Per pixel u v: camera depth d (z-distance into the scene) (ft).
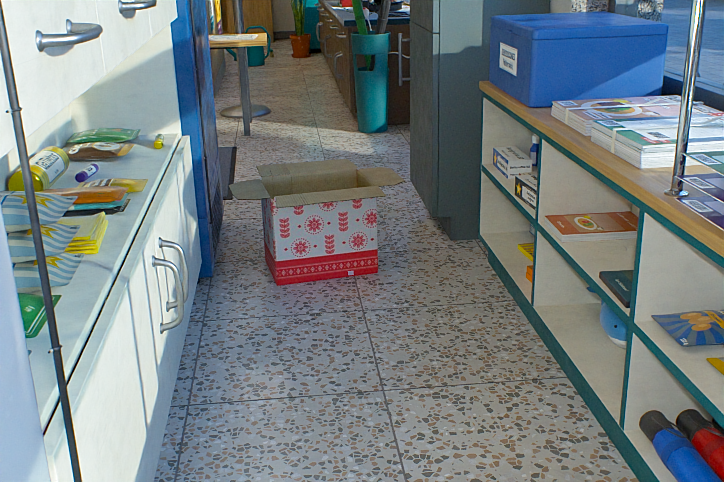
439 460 4.851
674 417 4.559
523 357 6.011
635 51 5.932
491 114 7.273
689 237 3.671
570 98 6.002
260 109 14.758
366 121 13.057
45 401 2.814
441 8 7.571
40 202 3.619
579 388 5.491
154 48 6.545
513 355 6.043
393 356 6.074
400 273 7.584
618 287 4.641
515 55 6.262
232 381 5.789
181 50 6.659
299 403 5.489
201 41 7.690
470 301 6.960
